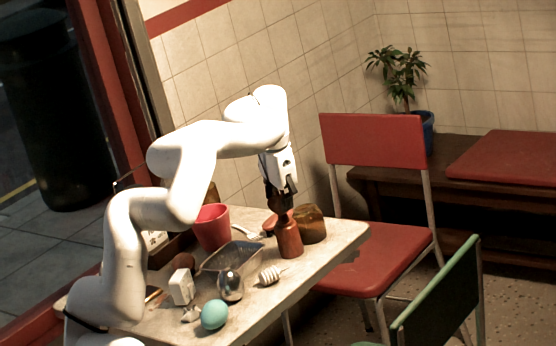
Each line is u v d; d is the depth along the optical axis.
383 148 2.866
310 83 3.381
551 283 3.285
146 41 2.717
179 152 1.806
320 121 2.983
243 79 3.123
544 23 3.179
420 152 2.786
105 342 1.747
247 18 3.115
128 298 1.744
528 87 3.335
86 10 2.697
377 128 2.854
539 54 3.246
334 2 3.450
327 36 3.434
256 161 3.200
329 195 3.511
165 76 2.867
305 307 3.456
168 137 1.861
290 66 3.294
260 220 2.564
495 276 3.428
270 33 3.204
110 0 2.685
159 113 2.777
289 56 3.286
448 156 3.429
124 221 1.787
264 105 2.083
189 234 2.523
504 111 3.448
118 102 2.815
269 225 2.436
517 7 3.219
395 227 2.913
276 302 2.137
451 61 3.500
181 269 2.245
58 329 2.676
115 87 2.802
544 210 3.072
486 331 3.122
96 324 1.791
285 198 2.223
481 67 3.427
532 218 3.460
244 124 1.962
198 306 2.206
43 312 2.664
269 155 2.171
